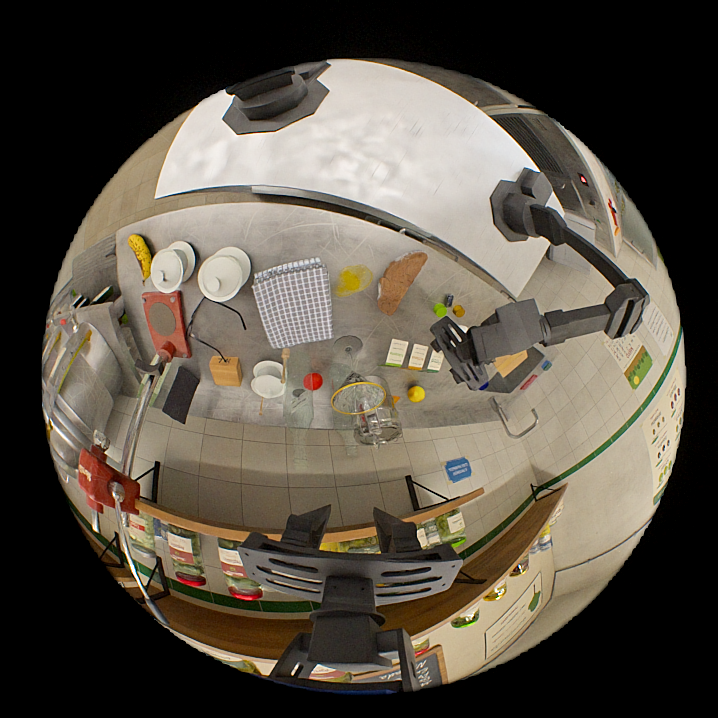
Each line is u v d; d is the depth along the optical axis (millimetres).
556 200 190
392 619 193
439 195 281
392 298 439
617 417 368
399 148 185
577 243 142
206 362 469
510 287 498
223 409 572
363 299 444
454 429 928
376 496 588
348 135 152
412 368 610
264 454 552
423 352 601
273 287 315
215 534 184
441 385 786
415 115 98
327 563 75
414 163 216
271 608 193
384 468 673
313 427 675
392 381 702
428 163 213
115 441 238
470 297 476
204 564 209
